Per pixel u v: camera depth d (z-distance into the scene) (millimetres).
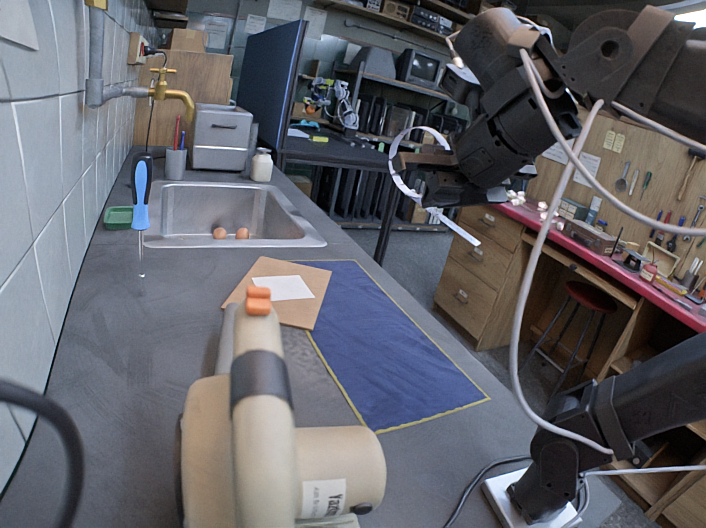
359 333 603
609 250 1542
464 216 2230
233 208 1208
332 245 908
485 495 361
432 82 3392
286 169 3671
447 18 3558
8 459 251
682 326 1527
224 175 1276
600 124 1918
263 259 755
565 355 2126
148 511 265
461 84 327
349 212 3836
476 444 435
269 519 132
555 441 281
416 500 348
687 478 1102
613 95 206
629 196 1804
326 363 521
